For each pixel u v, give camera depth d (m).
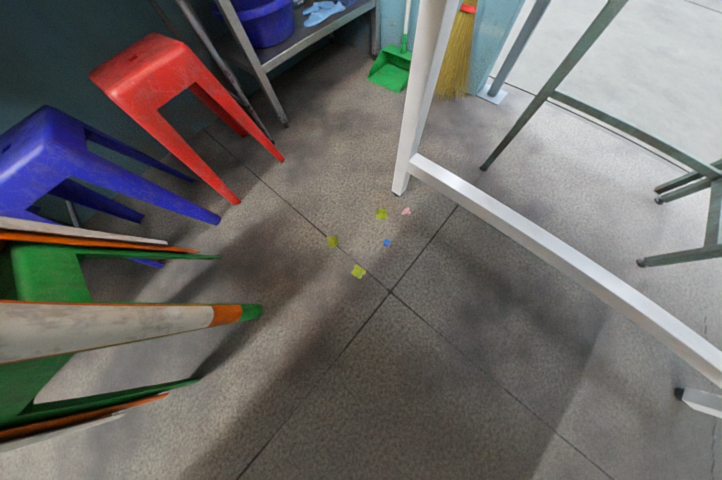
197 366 0.586
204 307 0.428
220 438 0.513
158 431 0.525
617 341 0.528
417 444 0.484
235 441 0.509
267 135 0.855
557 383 0.507
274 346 0.594
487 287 0.614
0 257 0.246
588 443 0.451
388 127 0.897
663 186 0.664
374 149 0.853
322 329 0.603
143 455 0.504
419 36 0.285
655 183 0.705
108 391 0.570
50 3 0.451
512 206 0.710
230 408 0.540
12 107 0.504
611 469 0.425
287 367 0.571
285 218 0.757
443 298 0.612
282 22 0.675
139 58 0.431
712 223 0.463
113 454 0.506
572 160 0.767
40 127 0.367
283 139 0.917
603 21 0.316
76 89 0.596
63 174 0.388
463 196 0.496
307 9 0.803
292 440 0.504
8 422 0.220
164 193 0.577
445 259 0.656
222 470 0.486
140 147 0.843
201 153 0.927
